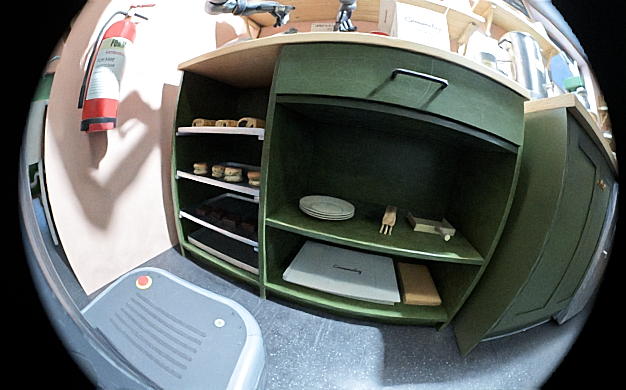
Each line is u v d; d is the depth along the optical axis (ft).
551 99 0.532
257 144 3.097
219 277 2.241
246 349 0.750
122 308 0.575
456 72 0.993
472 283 1.341
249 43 1.340
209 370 0.524
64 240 0.550
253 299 2.016
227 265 2.161
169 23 1.284
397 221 2.153
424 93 1.123
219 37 2.346
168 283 1.029
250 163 3.209
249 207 2.960
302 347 1.449
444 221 2.134
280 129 1.708
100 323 0.333
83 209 0.907
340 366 1.239
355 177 2.798
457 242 1.666
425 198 2.576
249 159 3.198
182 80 1.729
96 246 1.072
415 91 1.139
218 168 2.162
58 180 0.501
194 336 0.706
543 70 0.717
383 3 1.265
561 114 0.449
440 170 2.427
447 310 1.583
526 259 0.847
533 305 0.740
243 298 1.990
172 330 0.669
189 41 1.817
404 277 2.253
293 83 1.358
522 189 1.103
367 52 1.155
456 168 2.344
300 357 1.319
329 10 2.015
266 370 0.949
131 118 1.454
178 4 1.181
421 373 1.023
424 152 2.445
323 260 2.521
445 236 1.560
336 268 2.370
